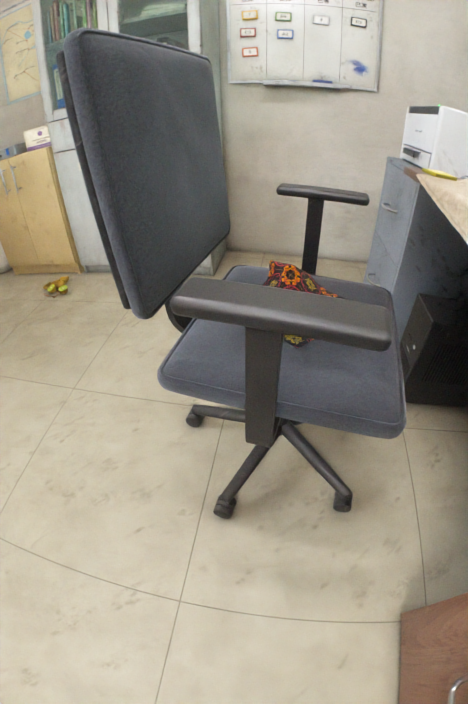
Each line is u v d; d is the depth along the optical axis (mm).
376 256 1362
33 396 1110
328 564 692
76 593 625
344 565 687
